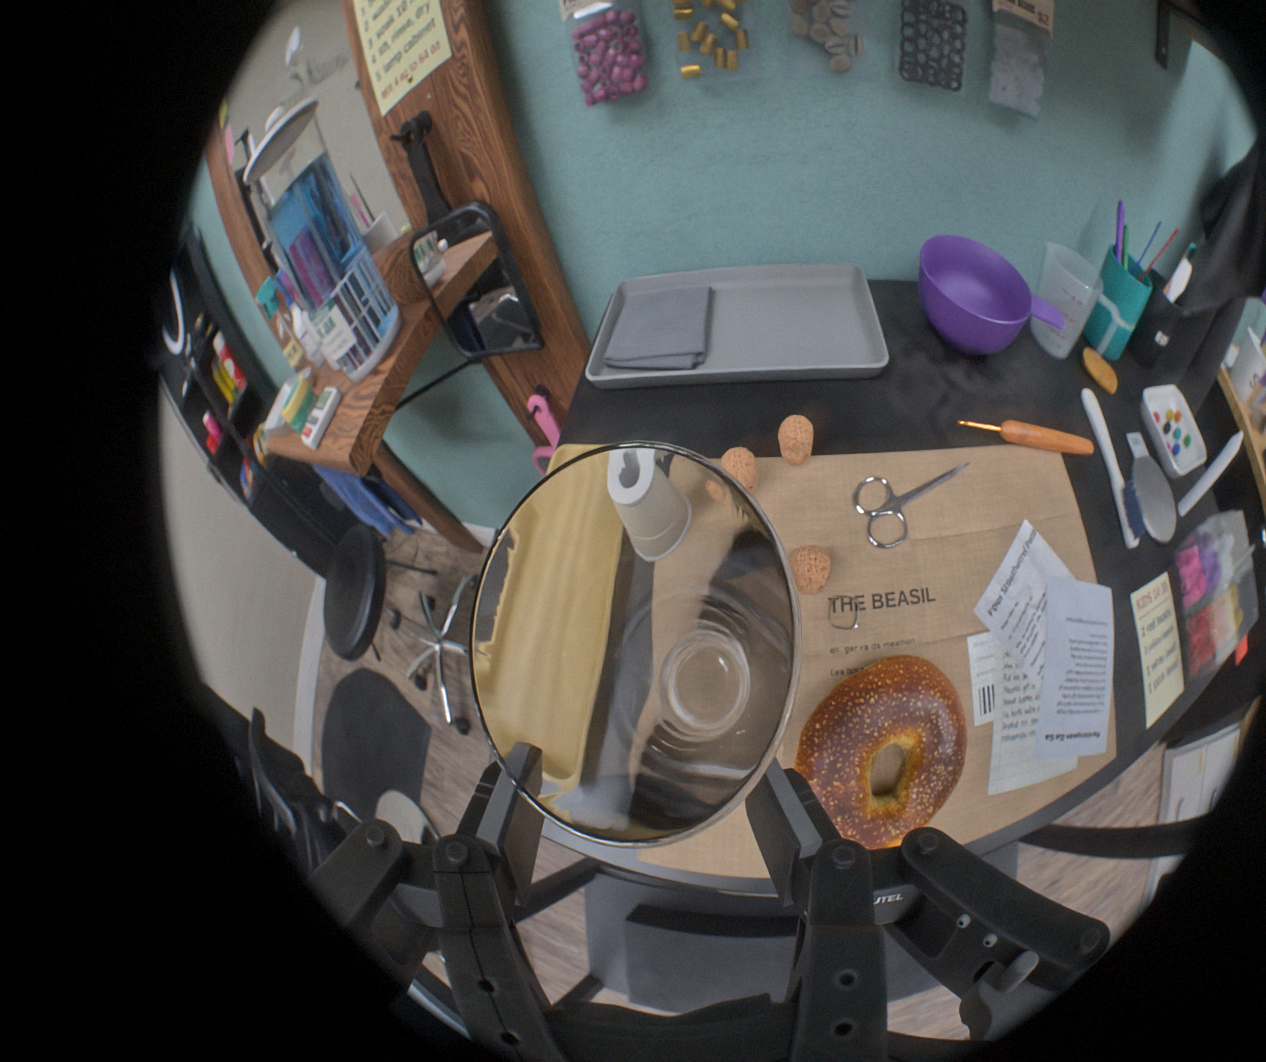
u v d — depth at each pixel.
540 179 0.335
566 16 0.205
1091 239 0.296
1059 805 0.105
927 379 0.301
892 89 0.257
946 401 0.287
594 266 0.417
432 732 0.808
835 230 0.369
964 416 0.277
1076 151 0.233
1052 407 0.268
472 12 0.167
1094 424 0.243
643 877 0.507
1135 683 0.123
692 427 0.301
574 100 0.278
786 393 0.309
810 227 0.370
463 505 1.006
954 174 0.301
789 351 0.330
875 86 0.258
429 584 1.137
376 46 0.141
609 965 0.337
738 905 0.458
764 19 0.228
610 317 0.368
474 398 0.609
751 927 0.396
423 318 0.354
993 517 0.223
